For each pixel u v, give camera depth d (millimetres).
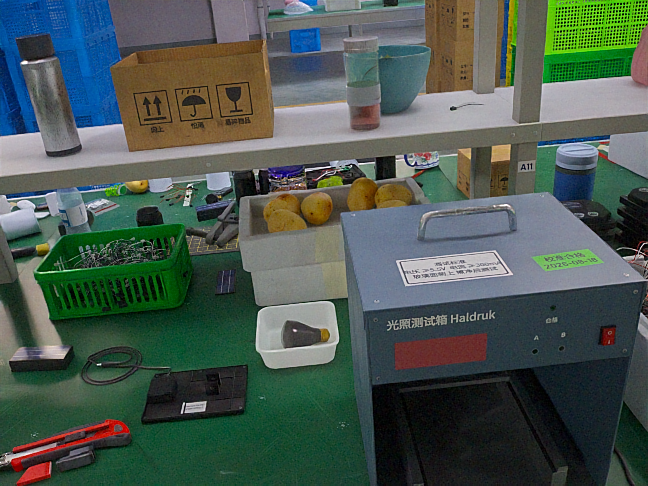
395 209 827
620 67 3220
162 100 1086
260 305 1251
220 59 1061
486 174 1404
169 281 1246
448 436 867
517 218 769
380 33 11000
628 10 3086
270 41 11242
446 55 4650
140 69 1059
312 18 7361
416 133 1080
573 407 817
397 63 1133
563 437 846
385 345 622
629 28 3121
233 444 901
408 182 1385
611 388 702
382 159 1772
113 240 1395
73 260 1410
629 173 1764
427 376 644
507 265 661
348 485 814
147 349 1145
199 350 1129
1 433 961
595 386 744
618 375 682
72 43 3210
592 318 625
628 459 811
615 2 3064
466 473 803
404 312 605
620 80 1337
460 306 606
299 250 1198
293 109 1327
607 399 715
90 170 1059
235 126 1117
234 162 1070
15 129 3428
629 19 3107
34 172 1056
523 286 618
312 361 1051
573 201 1389
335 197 1402
